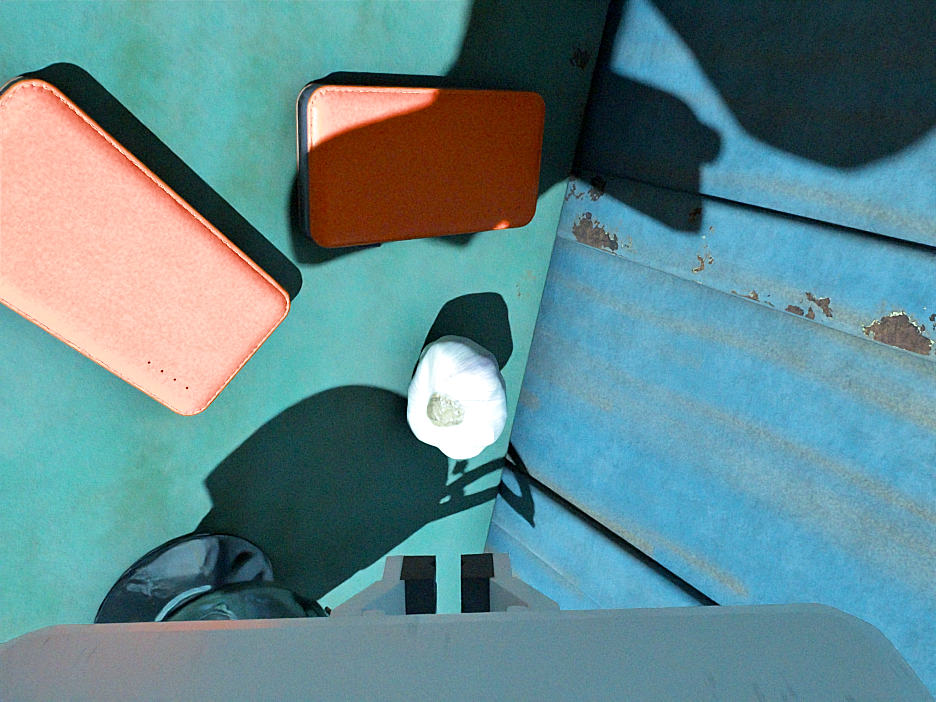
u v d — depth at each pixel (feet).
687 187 1.339
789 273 1.176
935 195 1.040
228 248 1.068
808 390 1.181
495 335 1.520
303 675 0.514
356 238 1.188
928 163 1.045
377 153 1.157
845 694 0.492
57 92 0.882
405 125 1.171
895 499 1.087
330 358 1.295
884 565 1.100
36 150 0.882
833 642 0.546
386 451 1.443
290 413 1.282
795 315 1.180
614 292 1.469
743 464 1.268
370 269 1.286
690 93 1.331
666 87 1.368
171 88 1.001
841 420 1.143
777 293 1.191
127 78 0.965
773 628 0.563
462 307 1.441
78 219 0.933
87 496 1.113
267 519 1.325
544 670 0.518
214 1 0.998
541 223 1.498
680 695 0.492
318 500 1.381
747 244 1.229
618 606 1.447
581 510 1.545
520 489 1.648
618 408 1.467
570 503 1.568
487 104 1.255
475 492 1.639
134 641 0.551
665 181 1.374
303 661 0.528
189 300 1.052
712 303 1.306
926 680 1.061
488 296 1.473
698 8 1.315
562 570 1.557
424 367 1.337
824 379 1.161
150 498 1.175
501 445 1.642
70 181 0.914
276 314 1.144
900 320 1.055
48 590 1.123
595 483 1.515
